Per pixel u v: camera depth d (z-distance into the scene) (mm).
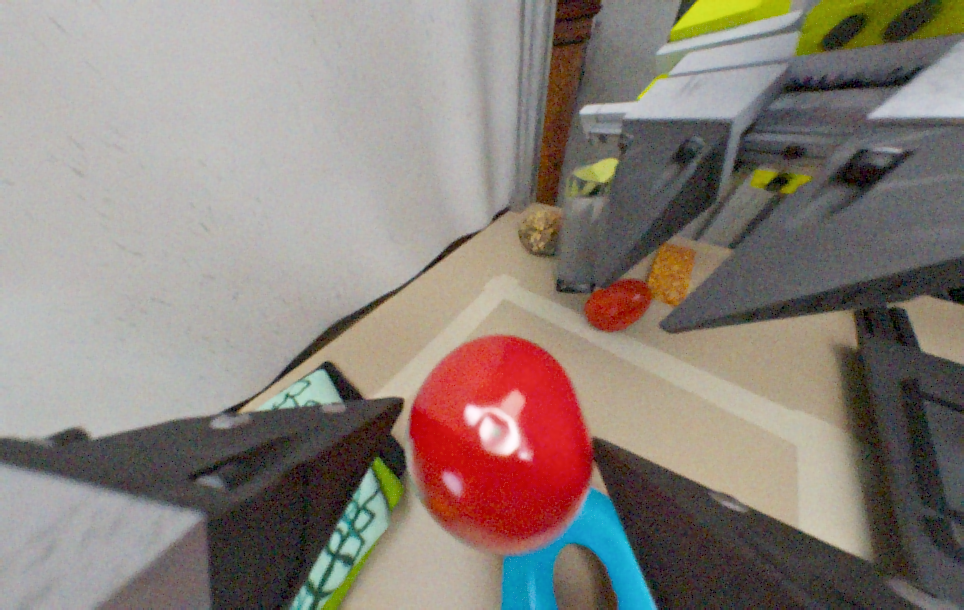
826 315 245
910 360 183
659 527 50
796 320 244
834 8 57
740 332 241
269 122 177
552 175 965
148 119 144
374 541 141
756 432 183
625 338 250
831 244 56
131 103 138
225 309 208
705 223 1240
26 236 125
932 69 50
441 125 294
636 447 184
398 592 146
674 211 89
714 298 71
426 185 315
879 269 51
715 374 216
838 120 67
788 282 60
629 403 206
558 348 250
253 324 230
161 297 173
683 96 86
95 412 176
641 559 54
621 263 96
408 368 252
